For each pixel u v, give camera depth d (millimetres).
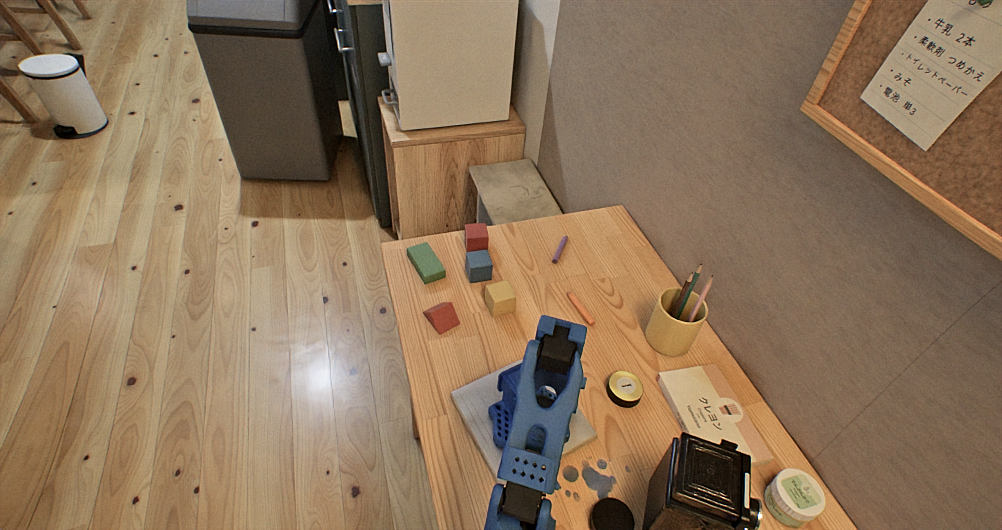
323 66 2119
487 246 992
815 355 720
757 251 788
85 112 2311
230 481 1384
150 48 2941
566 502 695
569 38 1255
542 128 1501
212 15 1771
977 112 489
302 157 2151
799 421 767
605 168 1184
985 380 533
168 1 3374
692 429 760
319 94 2065
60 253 1878
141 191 2130
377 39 1591
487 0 1373
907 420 613
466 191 1719
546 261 998
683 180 926
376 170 1893
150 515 1317
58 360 1592
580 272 984
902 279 590
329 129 2222
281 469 1413
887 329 616
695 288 944
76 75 2238
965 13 487
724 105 805
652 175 1013
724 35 783
